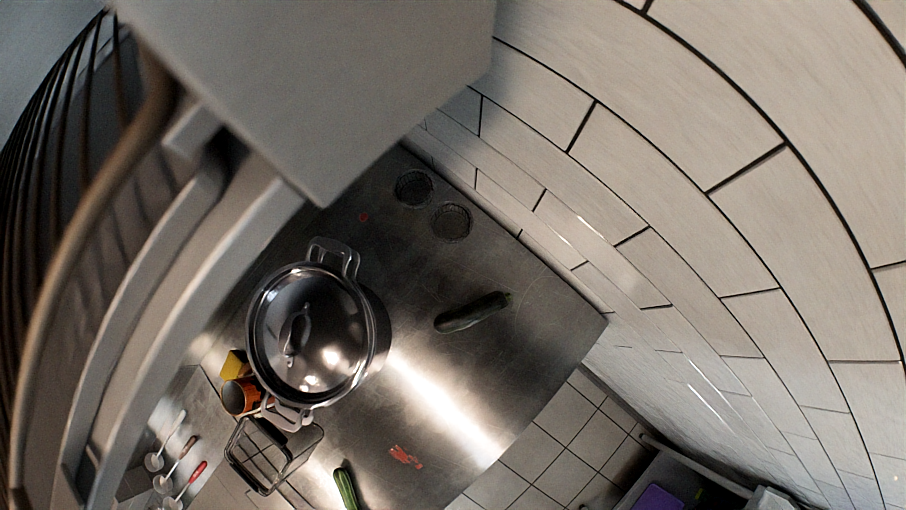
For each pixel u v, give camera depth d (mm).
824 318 170
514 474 1352
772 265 203
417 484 564
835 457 222
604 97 235
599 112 254
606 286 550
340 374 449
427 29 70
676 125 199
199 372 597
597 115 259
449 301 660
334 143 78
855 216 103
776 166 145
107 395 60
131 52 107
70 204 76
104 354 55
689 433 870
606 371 1124
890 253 83
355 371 459
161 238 63
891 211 73
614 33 173
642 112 216
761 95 121
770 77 107
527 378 625
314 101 61
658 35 149
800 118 107
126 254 71
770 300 230
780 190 154
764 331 265
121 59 107
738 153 168
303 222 669
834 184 108
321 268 478
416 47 73
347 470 565
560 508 1299
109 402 60
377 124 87
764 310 246
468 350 637
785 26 76
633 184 297
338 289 483
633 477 1333
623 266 447
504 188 552
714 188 214
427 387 617
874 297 108
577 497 1314
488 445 589
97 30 62
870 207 88
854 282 124
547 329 649
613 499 1304
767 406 346
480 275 674
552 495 1320
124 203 76
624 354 783
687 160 216
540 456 1376
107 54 109
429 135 594
